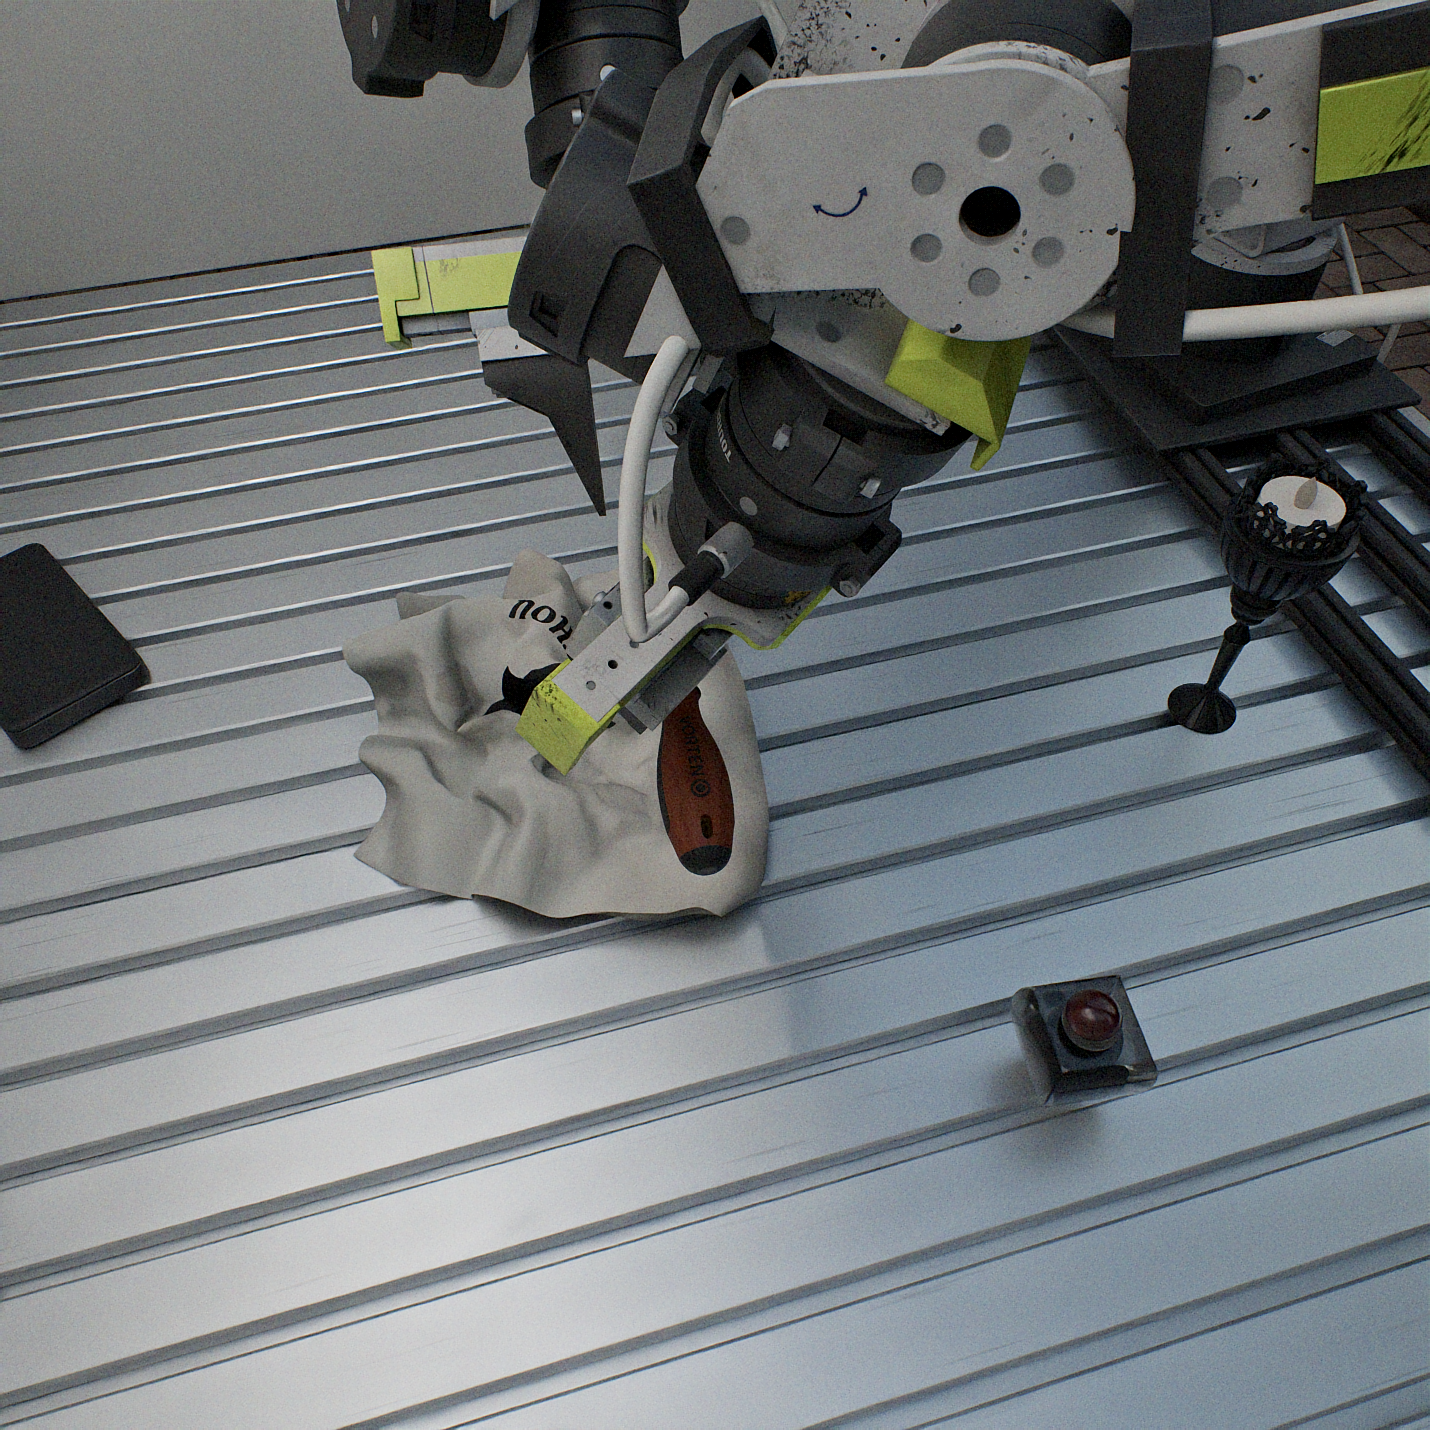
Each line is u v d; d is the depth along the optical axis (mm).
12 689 584
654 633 294
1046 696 587
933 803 544
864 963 491
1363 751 575
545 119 387
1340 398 709
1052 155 207
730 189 229
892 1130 443
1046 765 558
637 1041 468
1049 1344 393
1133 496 700
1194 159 202
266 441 746
